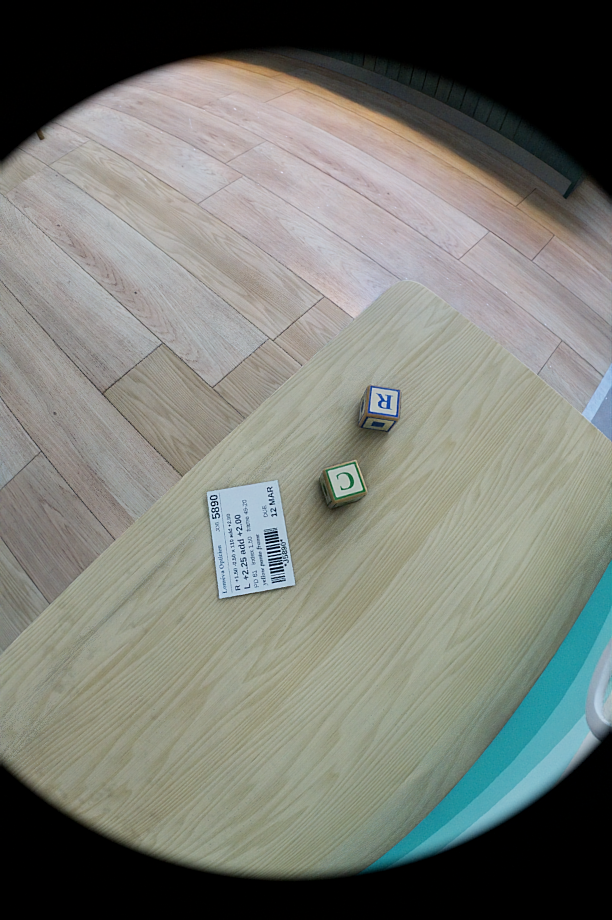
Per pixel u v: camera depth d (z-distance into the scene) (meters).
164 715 0.297
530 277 1.021
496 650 0.317
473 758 0.290
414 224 1.062
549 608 0.328
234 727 0.296
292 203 1.072
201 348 0.919
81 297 0.959
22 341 0.918
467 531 0.348
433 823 0.258
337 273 0.996
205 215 1.051
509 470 0.366
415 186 1.115
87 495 0.808
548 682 0.292
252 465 0.361
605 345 0.964
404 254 1.024
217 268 0.992
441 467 0.365
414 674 0.311
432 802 0.279
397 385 0.389
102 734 0.289
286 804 0.278
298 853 0.264
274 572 0.332
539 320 0.976
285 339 0.932
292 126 1.196
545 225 1.095
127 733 0.291
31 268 0.989
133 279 0.977
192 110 1.227
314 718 0.300
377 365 0.395
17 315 0.941
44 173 1.123
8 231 1.037
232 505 0.348
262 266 0.996
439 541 0.345
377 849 0.265
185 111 1.225
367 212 1.070
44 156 1.158
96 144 1.166
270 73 1.334
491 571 0.337
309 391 0.385
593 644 0.279
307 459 0.364
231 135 1.173
